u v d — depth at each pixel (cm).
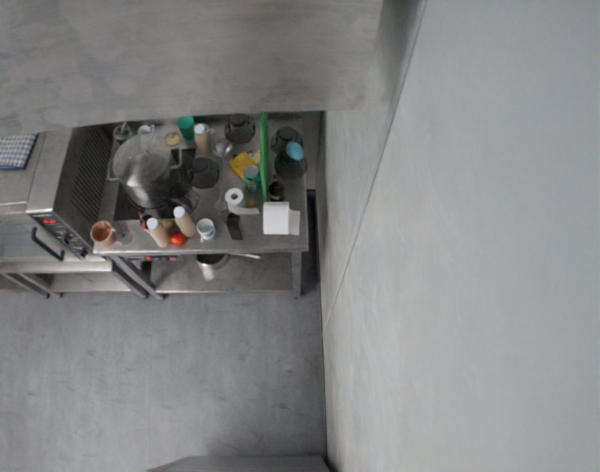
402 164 58.3
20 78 46.7
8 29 38.6
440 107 41.5
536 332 24.6
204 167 169.9
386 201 69.6
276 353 243.8
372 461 82.1
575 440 18.9
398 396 62.0
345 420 130.9
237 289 237.3
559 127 21.3
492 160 30.7
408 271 57.0
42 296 245.6
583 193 19.6
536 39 22.2
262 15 42.9
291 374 239.4
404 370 58.9
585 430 18.2
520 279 27.0
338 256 146.1
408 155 55.0
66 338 243.3
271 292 257.5
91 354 240.3
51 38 41.7
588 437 17.8
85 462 214.5
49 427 221.0
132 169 159.8
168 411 229.4
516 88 25.8
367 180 86.4
